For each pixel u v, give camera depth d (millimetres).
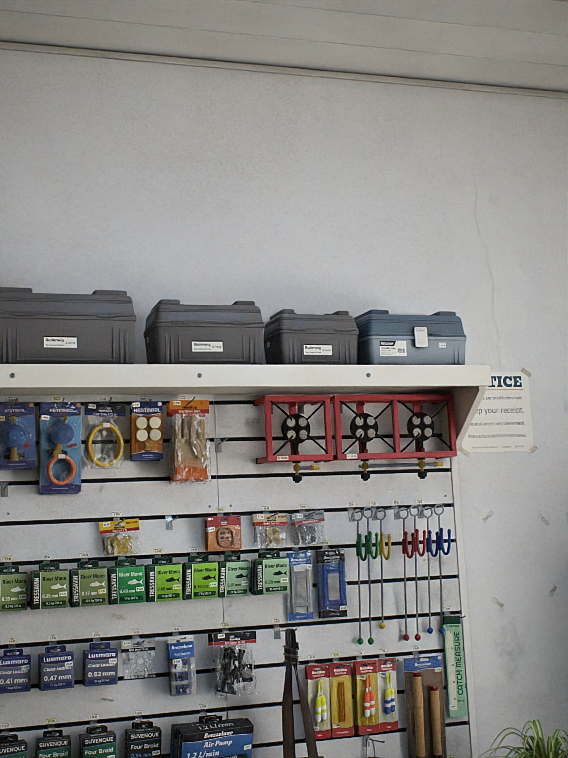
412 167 3679
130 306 3027
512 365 3684
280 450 3368
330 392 3422
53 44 3344
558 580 3617
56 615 3092
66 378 2899
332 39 3404
